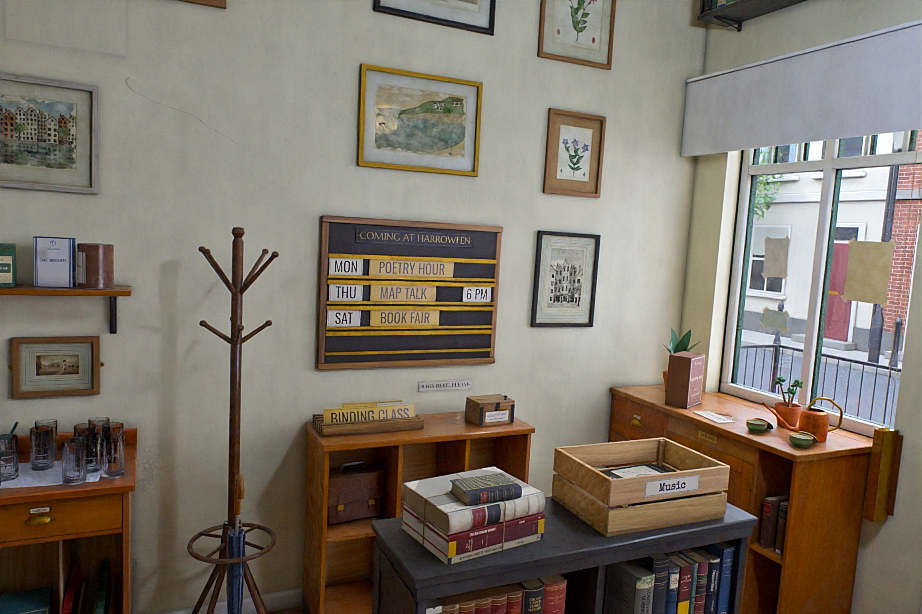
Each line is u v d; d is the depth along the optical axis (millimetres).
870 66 2879
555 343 3702
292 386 3108
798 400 3455
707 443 3238
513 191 3476
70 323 2695
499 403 3254
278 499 3145
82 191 2639
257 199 2942
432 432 3082
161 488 2918
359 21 3036
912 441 2831
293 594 3215
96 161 2647
